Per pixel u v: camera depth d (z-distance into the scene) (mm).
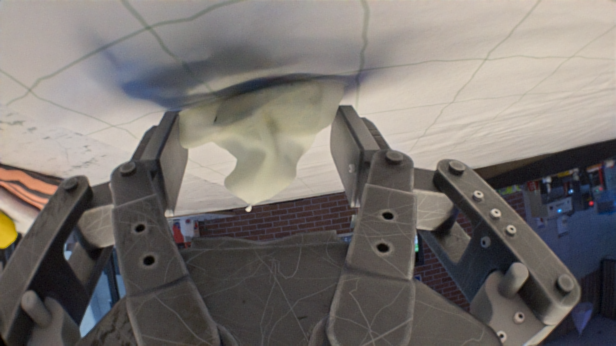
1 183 134
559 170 1836
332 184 456
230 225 3898
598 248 3284
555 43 98
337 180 421
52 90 75
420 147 278
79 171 180
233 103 110
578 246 3350
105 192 77
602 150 1312
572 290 51
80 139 127
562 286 51
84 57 67
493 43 100
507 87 150
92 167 178
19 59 54
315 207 3833
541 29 86
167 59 81
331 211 3807
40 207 180
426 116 188
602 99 187
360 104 153
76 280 61
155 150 89
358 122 112
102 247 78
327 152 247
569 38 92
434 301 53
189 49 79
